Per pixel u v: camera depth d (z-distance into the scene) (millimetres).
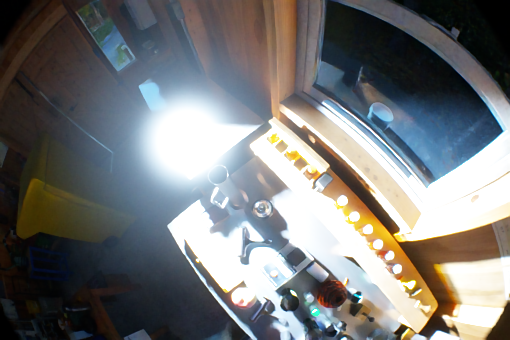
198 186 1006
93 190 1217
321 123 495
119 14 873
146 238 1590
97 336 507
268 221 651
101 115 1631
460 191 189
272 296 538
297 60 420
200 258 578
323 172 485
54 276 1427
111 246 1517
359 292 456
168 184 1799
